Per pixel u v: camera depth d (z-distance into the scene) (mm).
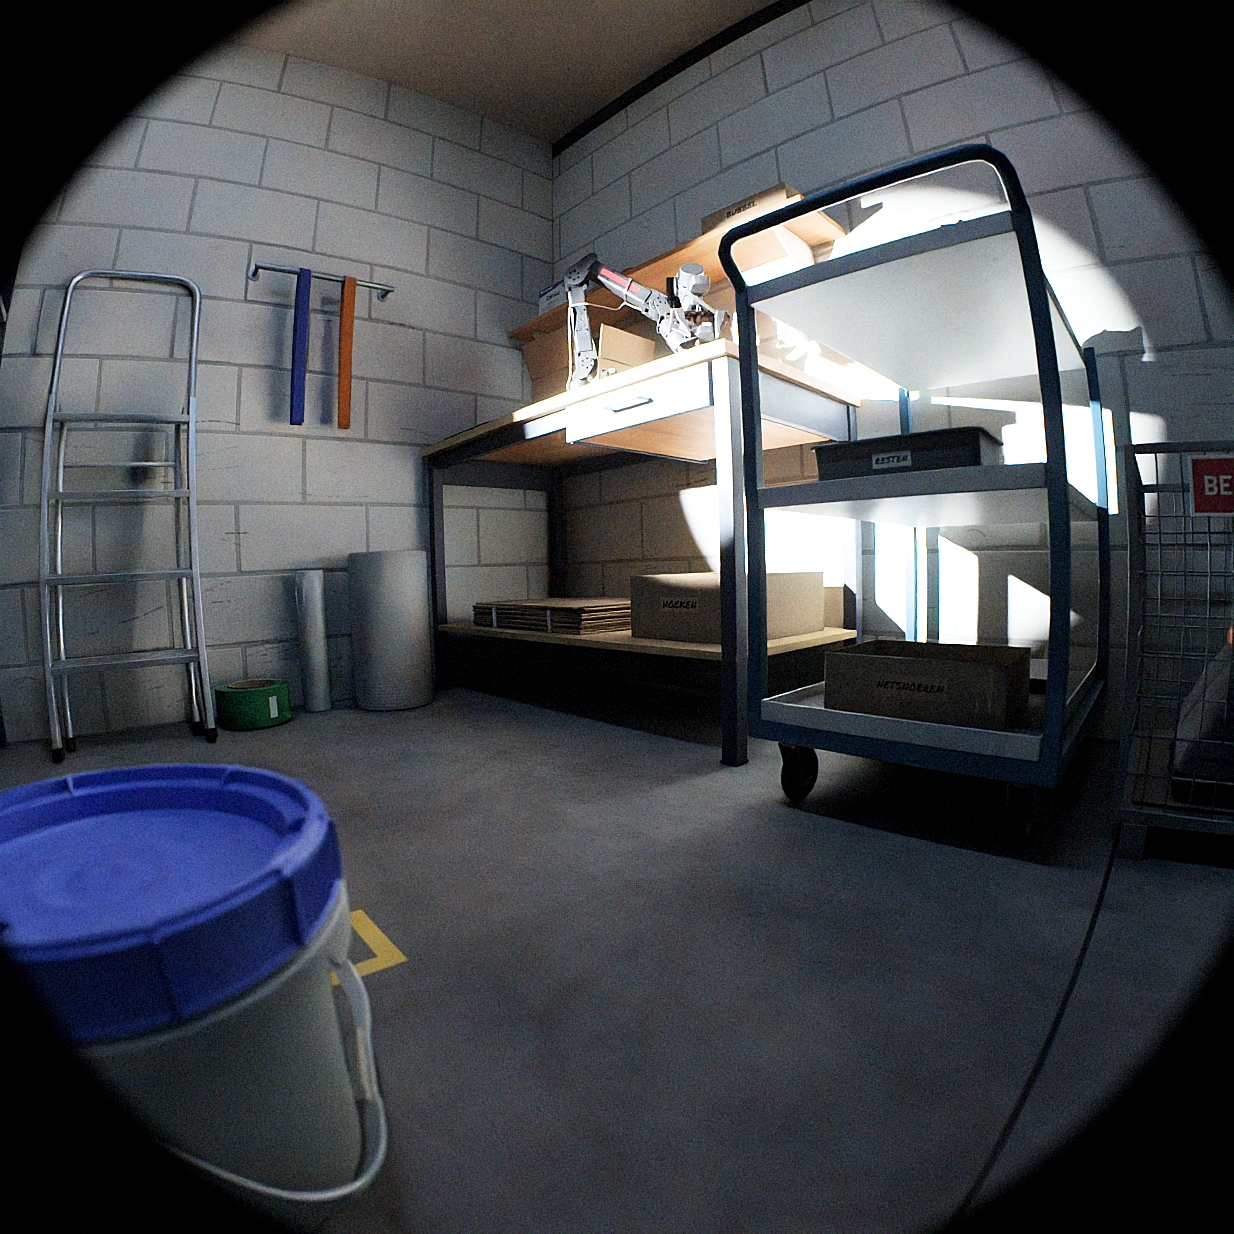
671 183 2047
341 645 2047
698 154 1942
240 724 1619
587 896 769
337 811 1054
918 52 1302
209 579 1741
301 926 285
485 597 2432
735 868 830
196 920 231
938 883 730
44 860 305
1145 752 890
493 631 1941
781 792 1118
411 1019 517
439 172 2167
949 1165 310
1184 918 522
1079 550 1251
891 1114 374
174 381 1619
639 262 2200
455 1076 445
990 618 1424
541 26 1745
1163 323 1028
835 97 1528
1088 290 1146
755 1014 521
